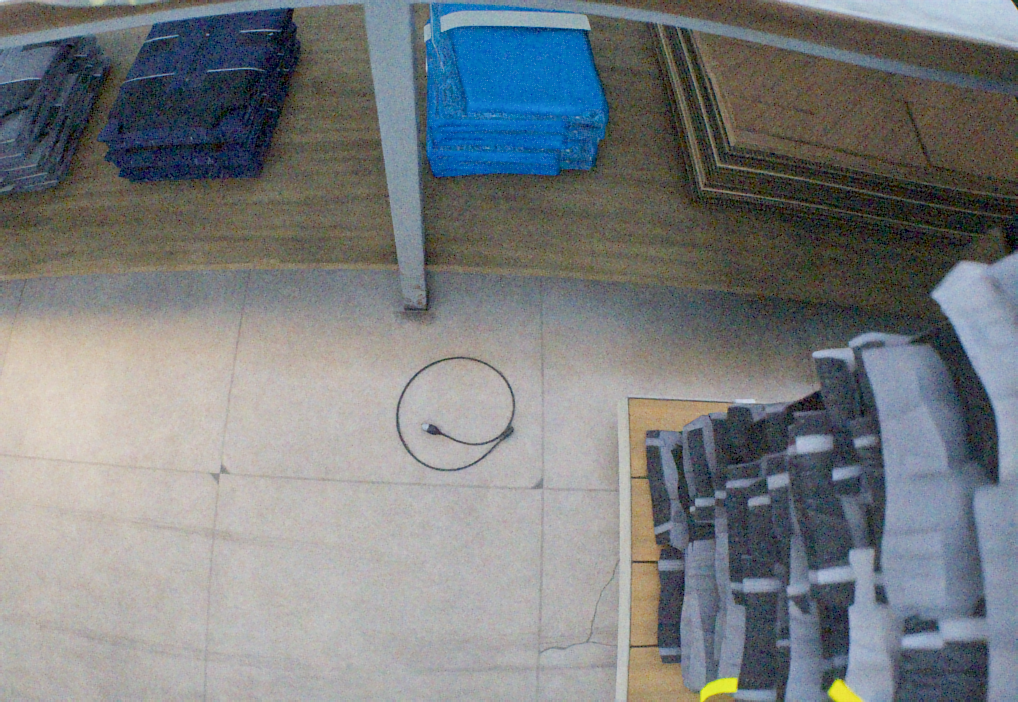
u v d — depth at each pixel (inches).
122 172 34.65
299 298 40.50
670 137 36.87
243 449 37.71
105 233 35.16
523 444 37.72
